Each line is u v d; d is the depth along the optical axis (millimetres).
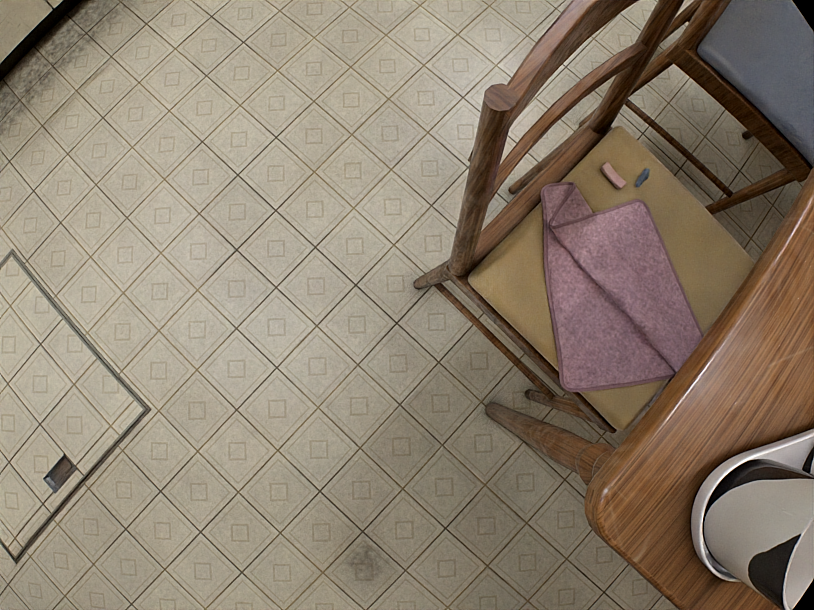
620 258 686
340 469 1100
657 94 1219
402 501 1092
